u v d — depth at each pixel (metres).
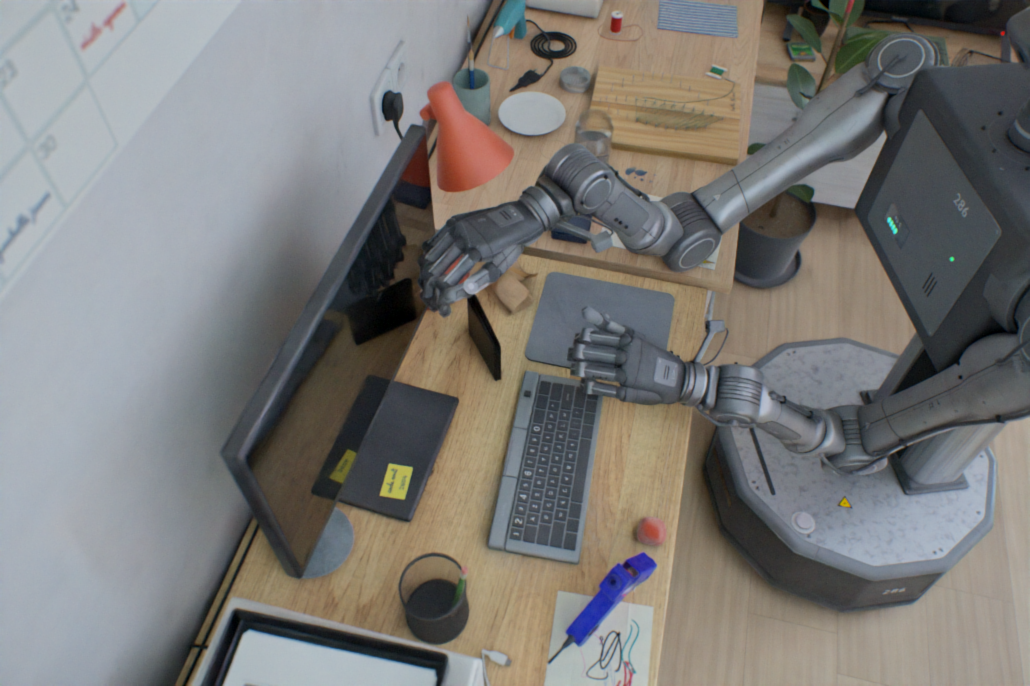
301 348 0.839
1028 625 1.812
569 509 1.145
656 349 1.155
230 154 0.929
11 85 0.601
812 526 1.667
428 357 1.316
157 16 0.750
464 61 1.844
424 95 1.600
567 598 1.084
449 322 1.360
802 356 1.925
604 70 1.750
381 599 1.081
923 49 1.285
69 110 0.663
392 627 1.059
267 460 0.819
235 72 0.906
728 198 1.356
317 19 1.079
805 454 1.348
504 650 1.044
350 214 1.333
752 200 1.355
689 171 1.590
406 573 1.017
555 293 1.395
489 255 1.056
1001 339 1.097
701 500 1.982
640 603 1.083
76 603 0.806
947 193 1.173
